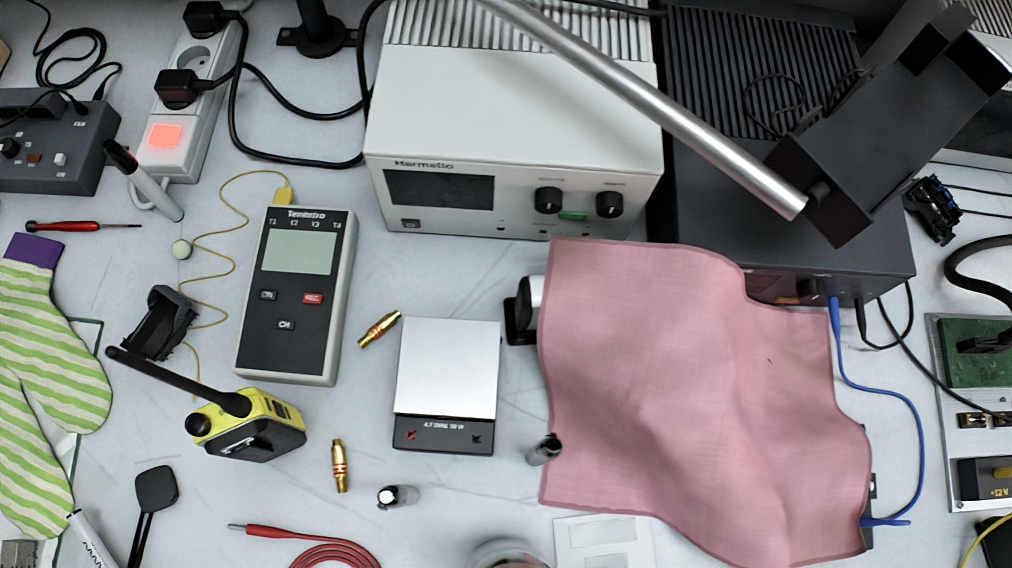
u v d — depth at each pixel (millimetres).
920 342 548
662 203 521
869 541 449
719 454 414
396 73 460
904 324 555
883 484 494
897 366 538
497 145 439
